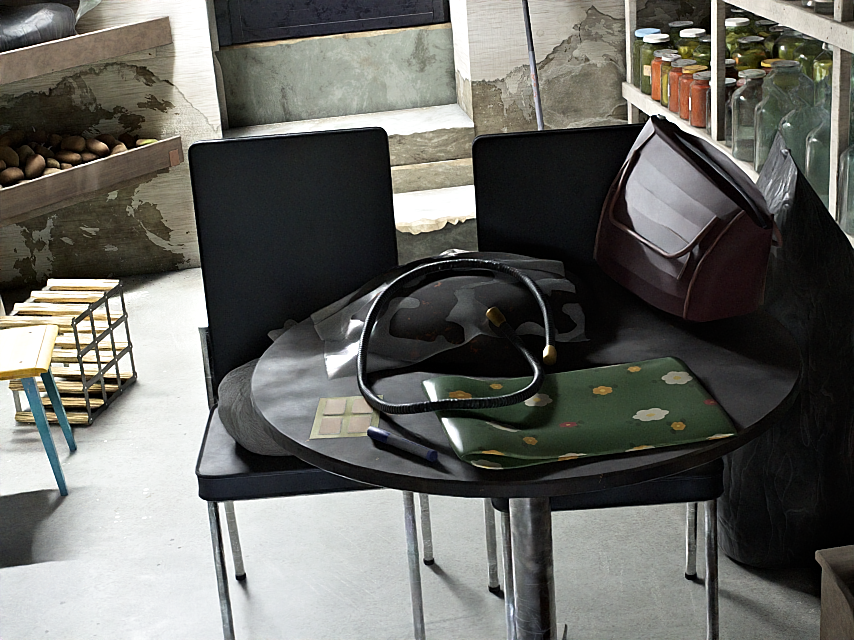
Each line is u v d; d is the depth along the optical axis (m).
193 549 3.391
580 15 5.241
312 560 3.305
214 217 2.925
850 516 3.066
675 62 4.808
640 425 2.093
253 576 3.258
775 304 2.911
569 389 2.240
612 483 1.995
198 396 4.225
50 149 4.933
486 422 2.094
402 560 3.276
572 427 2.109
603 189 2.786
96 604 3.195
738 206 2.372
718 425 2.076
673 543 3.261
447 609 3.075
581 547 3.273
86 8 4.854
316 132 2.913
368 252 2.952
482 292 2.477
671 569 3.159
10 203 4.631
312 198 2.919
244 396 2.726
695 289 2.385
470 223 5.015
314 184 2.912
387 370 2.381
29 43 4.636
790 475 3.006
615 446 2.046
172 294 5.076
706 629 2.937
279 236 2.938
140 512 3.581
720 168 2.472
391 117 5.474
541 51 5.265
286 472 2.694
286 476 2.699
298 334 2.561
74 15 4.794
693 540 3.064
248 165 2.899
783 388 2.206
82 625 3.119
